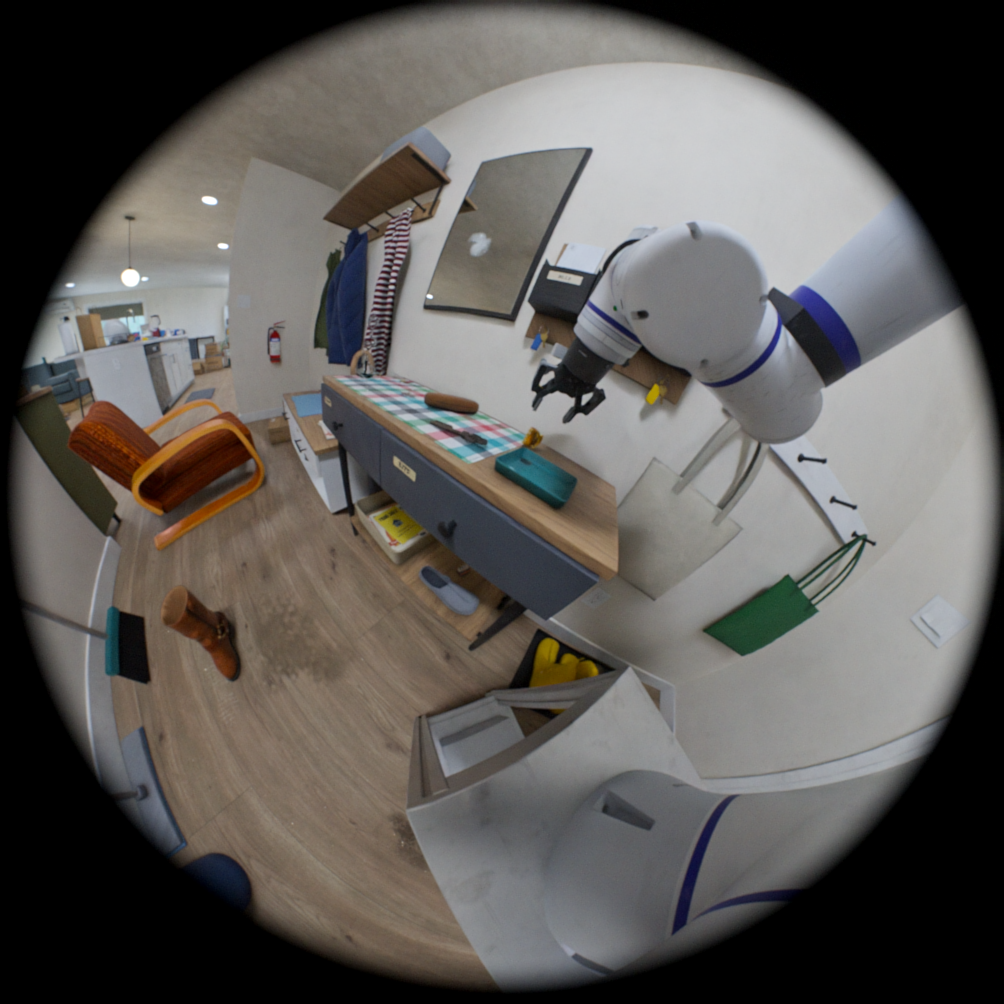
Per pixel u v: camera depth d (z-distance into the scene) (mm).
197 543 341
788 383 60
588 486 411
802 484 211
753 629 316
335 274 517
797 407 64
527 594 298
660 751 97
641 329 91
